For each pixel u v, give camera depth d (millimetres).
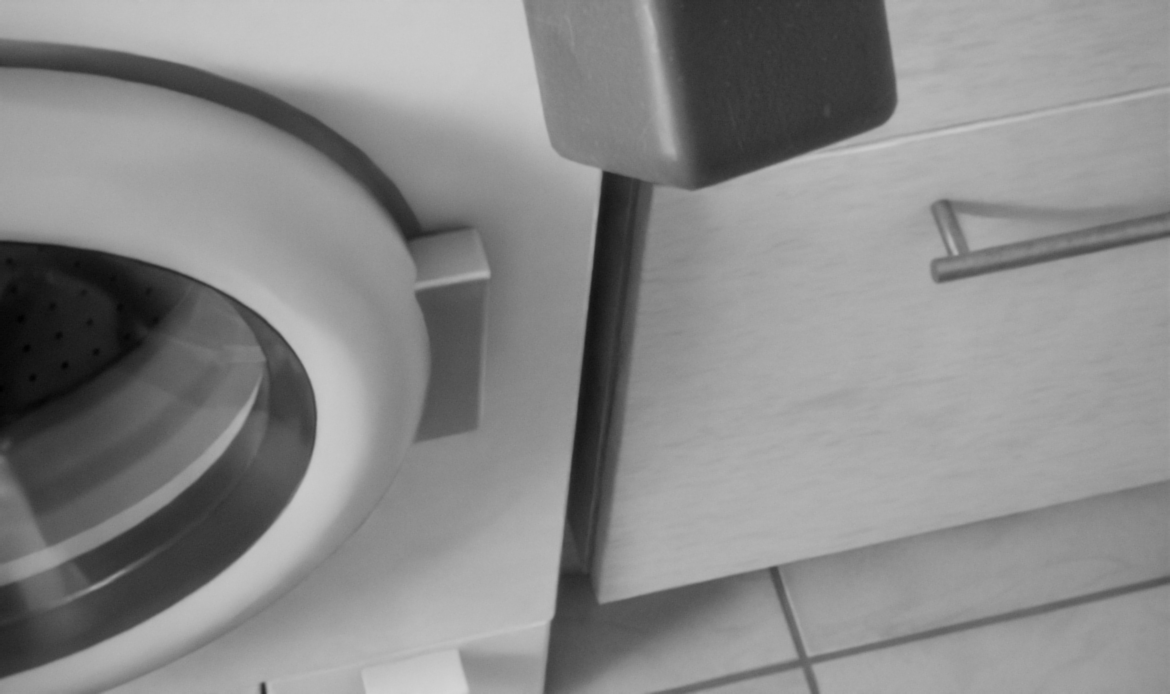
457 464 1337
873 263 1317
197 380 1293
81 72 1043
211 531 1268
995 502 1559
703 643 1630
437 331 1178
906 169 1258
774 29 246
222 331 1273
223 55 1043
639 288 1284
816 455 1458
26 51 1025
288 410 1198
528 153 1145
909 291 1347
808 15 247
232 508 1258
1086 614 1655
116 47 1023
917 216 1293
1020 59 1211
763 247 1280
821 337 1360
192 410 1287
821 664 1628
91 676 1310
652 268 1270
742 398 1389
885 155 1244
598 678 1615
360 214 1103
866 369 1398
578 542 1542
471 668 1526
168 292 1436
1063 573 1667
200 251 1055
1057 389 1469
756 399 1393
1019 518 1684
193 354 1289
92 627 1298
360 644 1463
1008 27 1189
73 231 1024
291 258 1079
